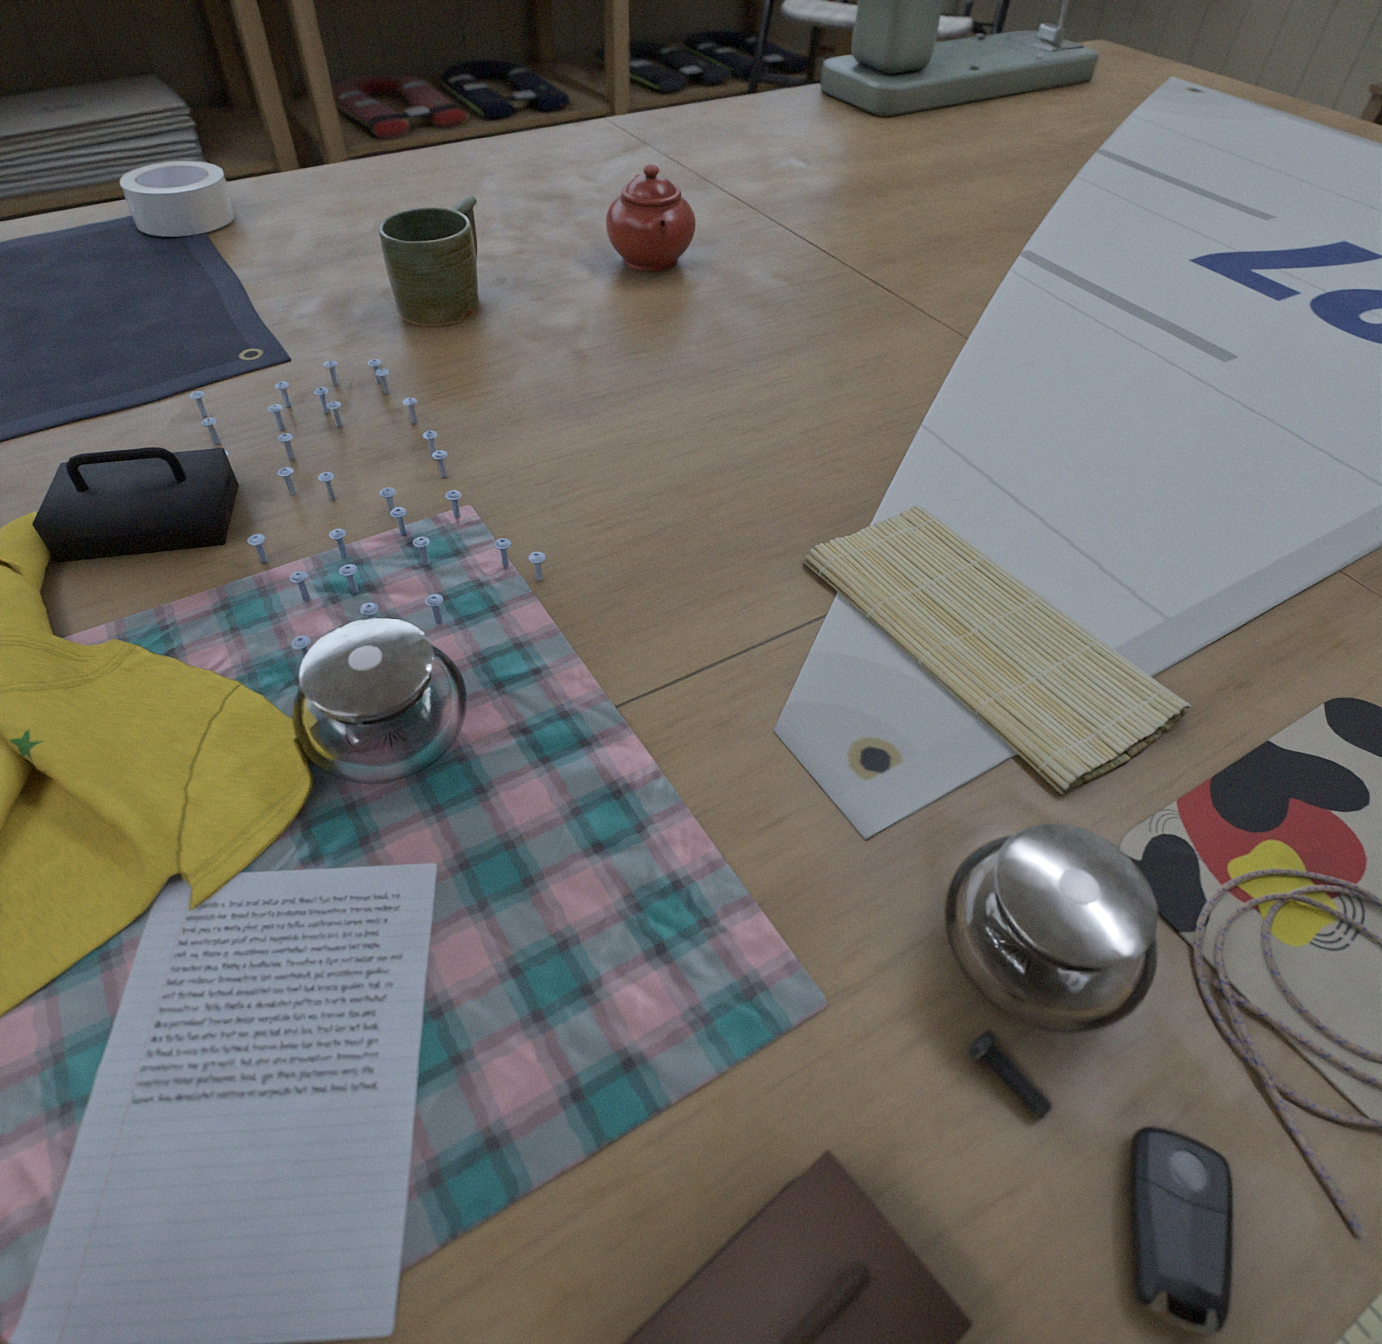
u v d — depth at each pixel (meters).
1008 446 0.769
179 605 0.618
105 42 2.411
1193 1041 0.428
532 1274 0.360
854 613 0.624
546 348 0.870
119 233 1.038
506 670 0.582
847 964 0.452
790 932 0.463
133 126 2.177
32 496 0.699
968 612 0.616
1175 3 2.991
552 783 0.523
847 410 0.804
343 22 2.662
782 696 0.573
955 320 0.927
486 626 0.609
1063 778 0.521
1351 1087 0.412
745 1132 0.398
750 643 0.604
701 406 0.804
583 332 0.893
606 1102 0.404
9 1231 0.364
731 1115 0.402
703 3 3.171
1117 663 0.582
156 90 2.269
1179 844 0.501
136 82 2.306
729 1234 0.371
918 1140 0.396
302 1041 0.419
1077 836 0.430
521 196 1.135
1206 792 0.525
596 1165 0.387
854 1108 0.405
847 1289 0.305
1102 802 0.522
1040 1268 0.364
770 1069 0.416
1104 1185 0.385
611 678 0.580
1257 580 0.657
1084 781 0.532
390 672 0.490
